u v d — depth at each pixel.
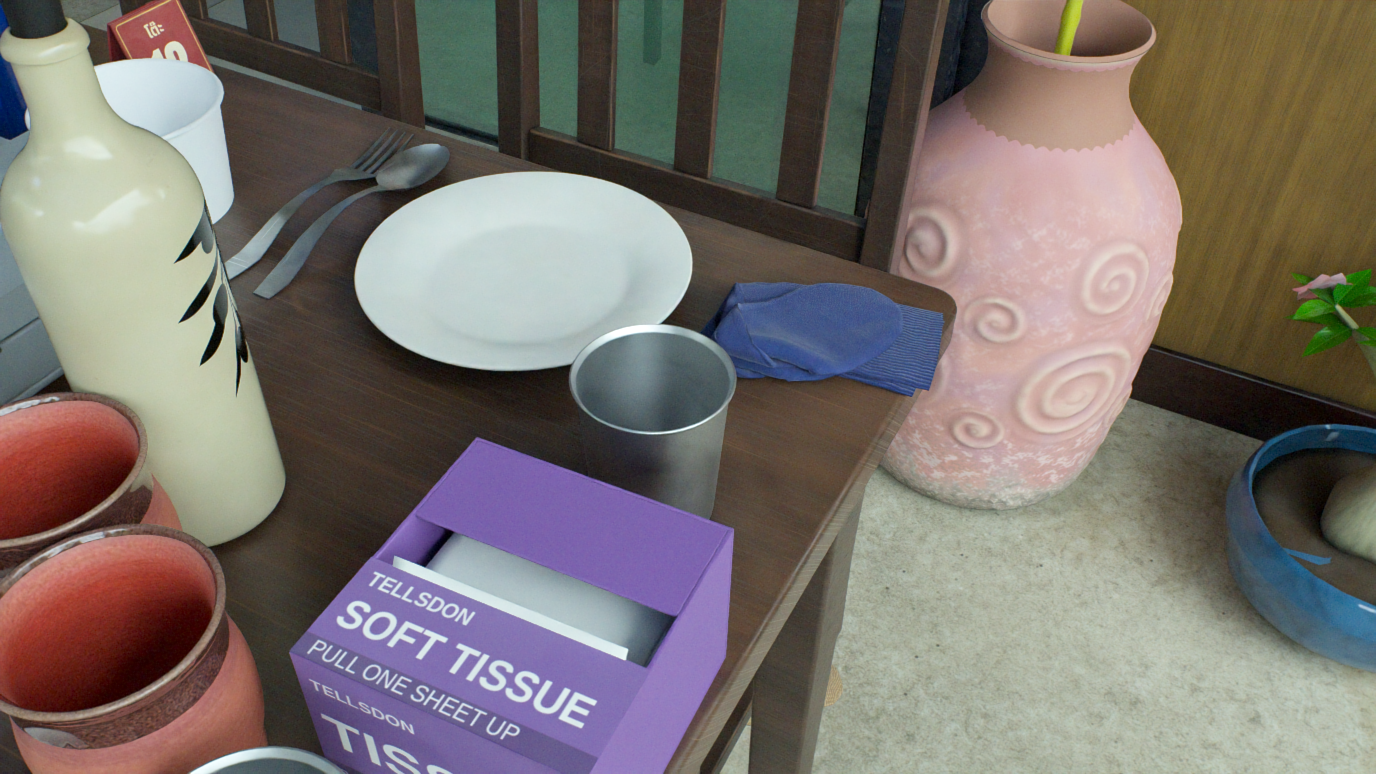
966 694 1.410
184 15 0.880
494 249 0.755
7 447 0.501
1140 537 1.596
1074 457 1.556
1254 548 1.413
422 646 0.434
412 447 0.631
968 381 1.442
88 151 0.454
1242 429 1.740
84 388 0.508
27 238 0.458
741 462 0.627
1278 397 1.682
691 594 0.454
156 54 0.864
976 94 1.374
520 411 0.652
